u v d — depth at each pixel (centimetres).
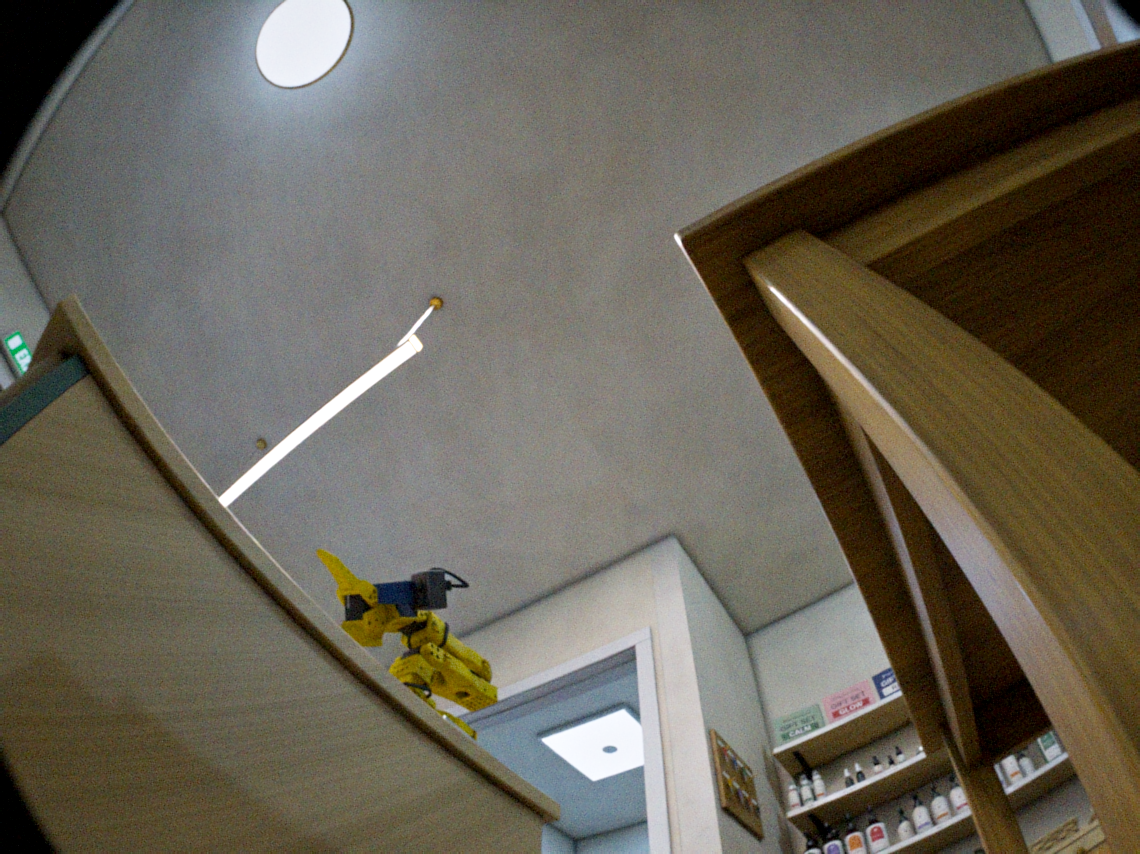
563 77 179.8
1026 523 11.8
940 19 161.6
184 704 32.3
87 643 26.7
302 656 45.6
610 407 242.9
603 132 190.6
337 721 45.3
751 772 198.9
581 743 345.6
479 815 54.1
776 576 288.3
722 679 231.0
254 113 174.1
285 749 38.6
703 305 223.3
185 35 149.0
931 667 57.4
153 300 206.7
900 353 19.7
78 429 32.1
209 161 180.8
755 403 243.6
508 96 182.3
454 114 184.3
